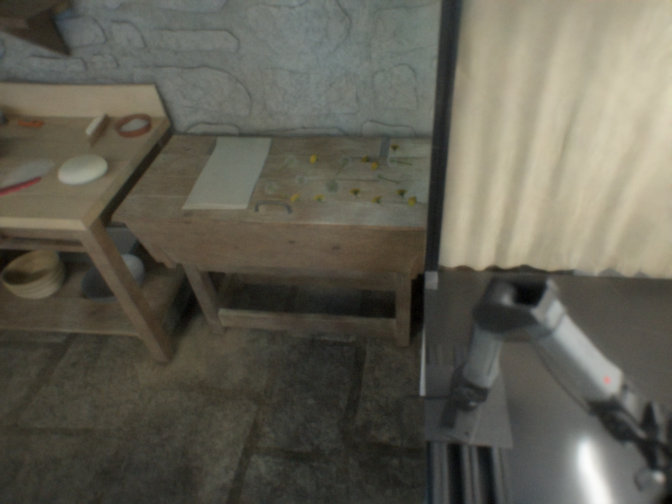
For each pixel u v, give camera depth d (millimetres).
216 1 1676
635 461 1014
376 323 2026
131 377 2089
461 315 1318
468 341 1254
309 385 1992
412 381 1969
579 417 1085
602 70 1004
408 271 1706
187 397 1994
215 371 2076
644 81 1016
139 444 1864
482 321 811
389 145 1802
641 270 1385
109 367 2139
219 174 1734
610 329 1250
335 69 1786
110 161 1763
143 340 2029
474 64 1024
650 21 940
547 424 1078
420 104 1840
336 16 1648
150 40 1815
